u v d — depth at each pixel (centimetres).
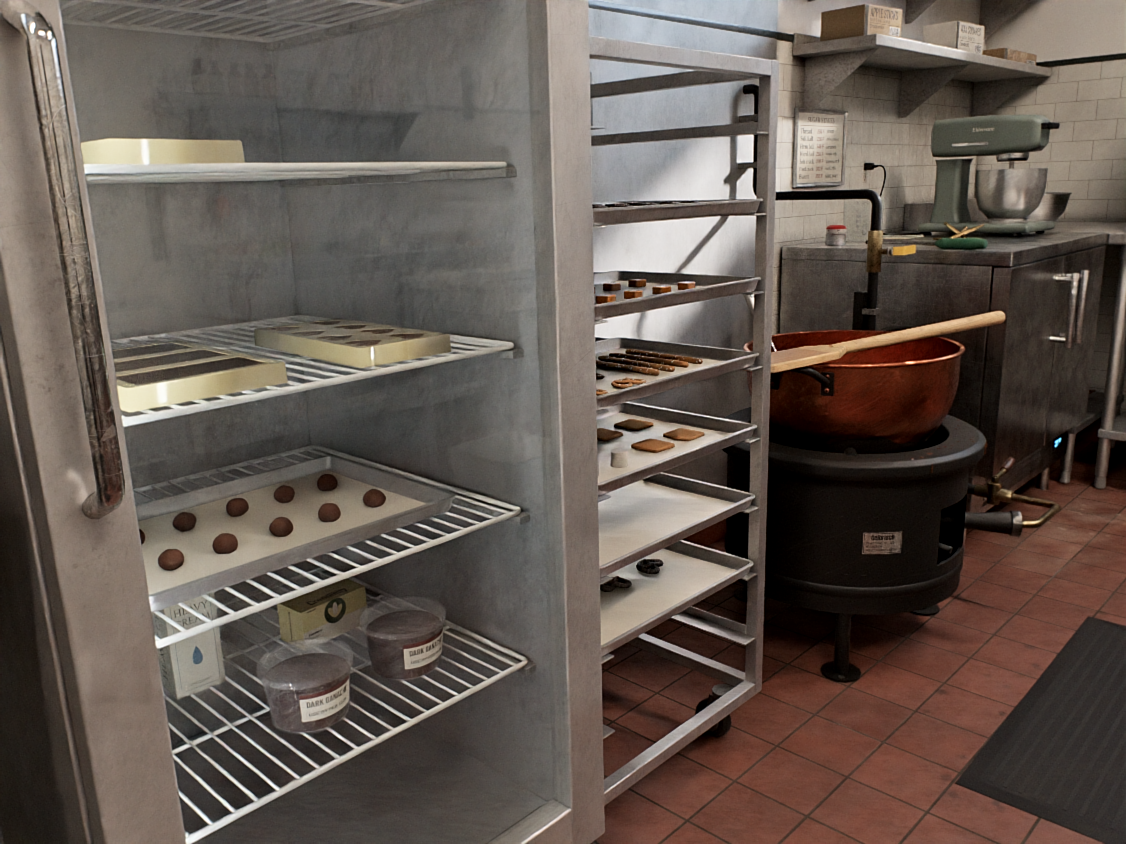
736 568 178.7
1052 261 270.6
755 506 174.3
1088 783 170.8
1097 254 302.6
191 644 130.7
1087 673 208.0
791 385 204.9
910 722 192.7
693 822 164.8
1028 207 302.8
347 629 149.3
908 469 194.5
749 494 173.8
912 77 332.4
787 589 211.7
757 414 170.1
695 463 277.3
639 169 238.4
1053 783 171.2
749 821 164.6
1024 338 263.1
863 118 319.9
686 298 148.7
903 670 213.1
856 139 318.6
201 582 105.4
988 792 169.8
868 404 198.2
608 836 162.0
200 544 121.8
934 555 205.9
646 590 170.3
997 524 217.9
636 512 171.7
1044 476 329.3
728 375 282.9
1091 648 218.9
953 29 315.9
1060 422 301.4
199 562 115.7
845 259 278.9
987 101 380.0
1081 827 159.8
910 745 185.0
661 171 244.9
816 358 194.3
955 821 162.8
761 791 172.5
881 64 311.1
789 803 169.0
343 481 146.3
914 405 199.2
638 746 187.6
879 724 192.4
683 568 179.5
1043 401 284.9
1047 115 374.8
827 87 284.1
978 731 188.8
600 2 219.1
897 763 179.4
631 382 151.4
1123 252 308.6
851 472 195.5
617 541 158.1
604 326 237.9
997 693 202.4
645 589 170.8
